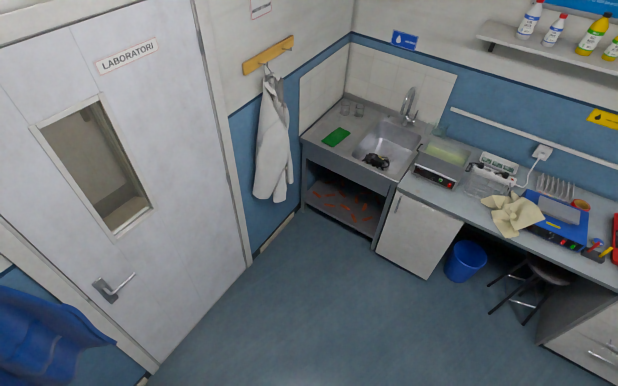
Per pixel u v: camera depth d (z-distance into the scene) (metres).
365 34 2.355
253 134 1.923
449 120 2.396
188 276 2.002
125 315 1.667
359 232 2.958
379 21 2.244
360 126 2.537
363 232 2.729
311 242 2.869
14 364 1.143
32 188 1.028
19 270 1.107
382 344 2.325
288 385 2.135
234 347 2.277
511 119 2.152
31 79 0.903
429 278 2.680
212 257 2.144
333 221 3.029
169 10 1.152
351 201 2.936
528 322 2.468
